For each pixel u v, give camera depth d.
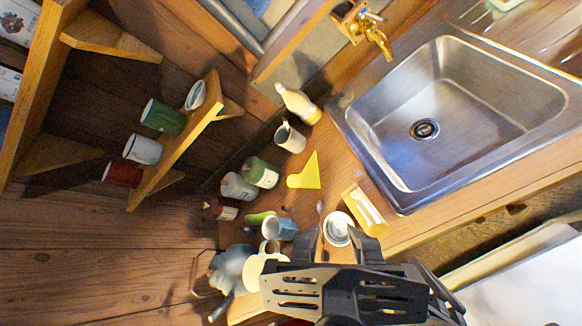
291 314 0.193
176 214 0.891
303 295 0.186
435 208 0.450
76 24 0.372
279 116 0.800
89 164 0.722
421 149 0.660
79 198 0.669
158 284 0.691
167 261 0.754
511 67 0.446
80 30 0.371
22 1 0.330
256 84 0.681
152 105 0.515
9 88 0.392
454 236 1.085
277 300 0.191
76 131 0.619
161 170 0.602
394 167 0.696
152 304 0.647
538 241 0.810
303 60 0.666
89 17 0.410
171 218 0.863
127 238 0.703
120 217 0.724
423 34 0.598
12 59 0.454
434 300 0.245
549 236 0.797
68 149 0.611
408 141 0.693
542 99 0.430
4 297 0.460
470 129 0.594
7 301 0.460
